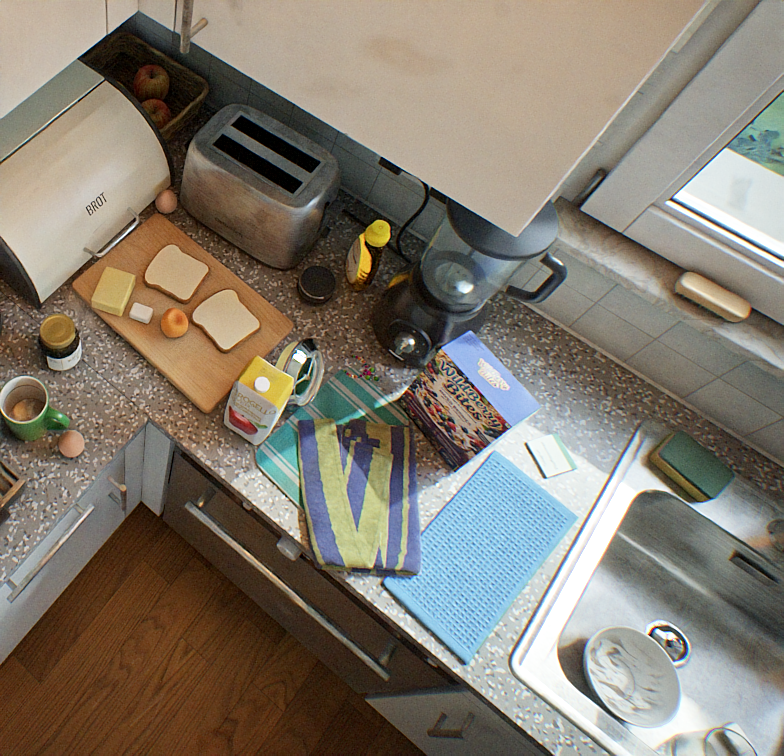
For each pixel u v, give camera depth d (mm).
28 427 1199
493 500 1209
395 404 1292
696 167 1066
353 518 1172
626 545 1345
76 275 1428
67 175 1354
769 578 1180
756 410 1206
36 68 914
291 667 1893
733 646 1267
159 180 1480
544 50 666
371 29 777
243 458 1249
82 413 1289
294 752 1801
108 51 1651
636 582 1318
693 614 1291
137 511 2088
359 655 1306
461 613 1124
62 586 1793
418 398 1234
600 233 1222
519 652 1099
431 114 797
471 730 1326
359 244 1338
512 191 791
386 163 1300
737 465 1241
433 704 1378
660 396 1303
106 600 1973
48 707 1849
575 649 1265
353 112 871
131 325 1352
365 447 1226
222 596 1977
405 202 1436
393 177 1413
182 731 1823
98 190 1384
